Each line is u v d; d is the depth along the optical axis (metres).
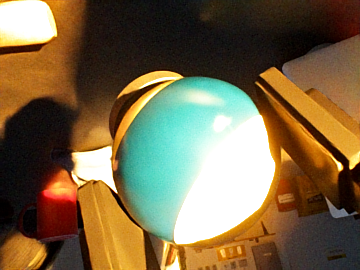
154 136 0.087
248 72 0.372
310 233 5.951
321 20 0.306
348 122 0.085
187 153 0.083
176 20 0.271
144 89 0.117
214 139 0.084
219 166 0.083
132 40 0.284
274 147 0.094
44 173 0.572
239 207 0.087
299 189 5.783
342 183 0.081
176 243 0.098
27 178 0.580
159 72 0.123
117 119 0.118
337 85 0.293
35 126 0.401
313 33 0.323
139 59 0.312
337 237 5.896
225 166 0.083
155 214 0.089
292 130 0.091
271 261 5.707
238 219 0.089
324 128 0.078
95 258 0.083
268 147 0.091
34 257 1.796
